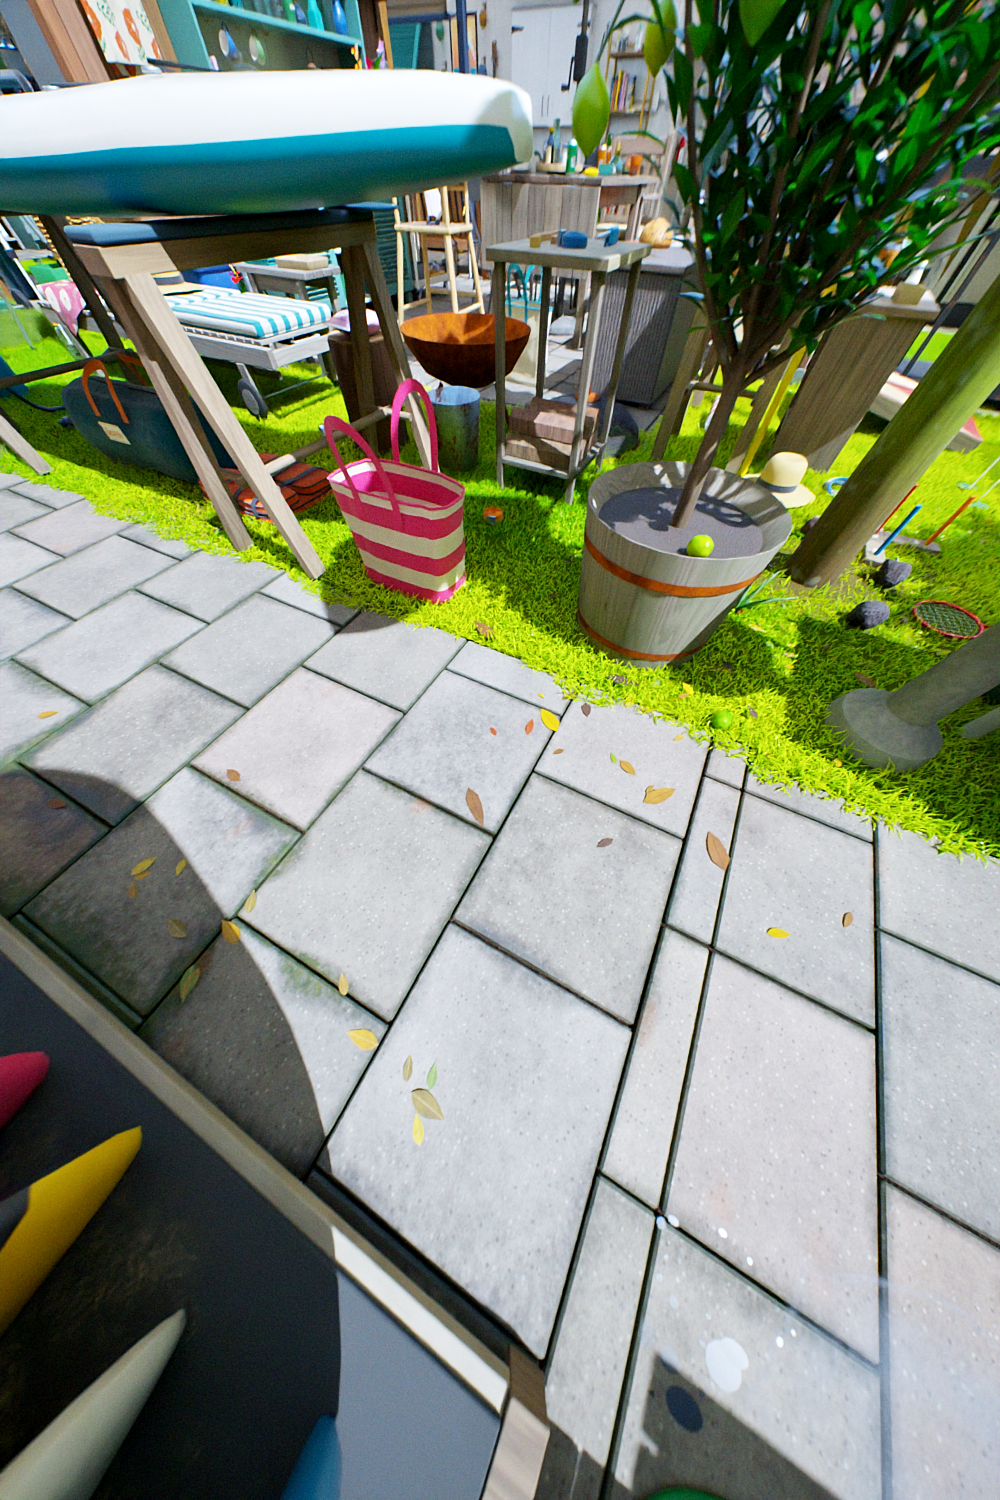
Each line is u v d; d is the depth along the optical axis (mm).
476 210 4359
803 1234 511
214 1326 421
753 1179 539
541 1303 477
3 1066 453
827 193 476
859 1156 553
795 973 678
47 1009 573
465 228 2174
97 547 1373
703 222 559
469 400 1661
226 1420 389
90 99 646
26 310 3067
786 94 483
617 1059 608
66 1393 396
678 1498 401
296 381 2379
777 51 386
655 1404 439
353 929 705
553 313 3658
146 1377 338
